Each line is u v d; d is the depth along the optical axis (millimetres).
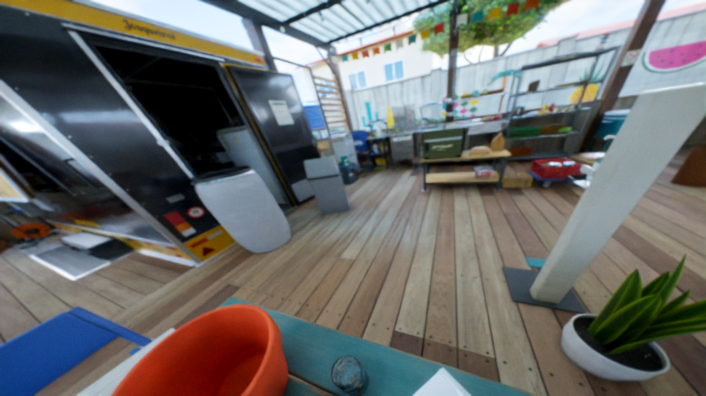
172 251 1817
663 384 667
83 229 2653
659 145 502
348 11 2677
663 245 1221
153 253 2114
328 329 387
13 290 1832
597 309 924
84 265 2103
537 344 828
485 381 280
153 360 260
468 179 2454
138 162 1407
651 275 1045
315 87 3227
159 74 2302
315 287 1315
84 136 1193
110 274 1847
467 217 1873
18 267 2285
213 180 1359
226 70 1887
